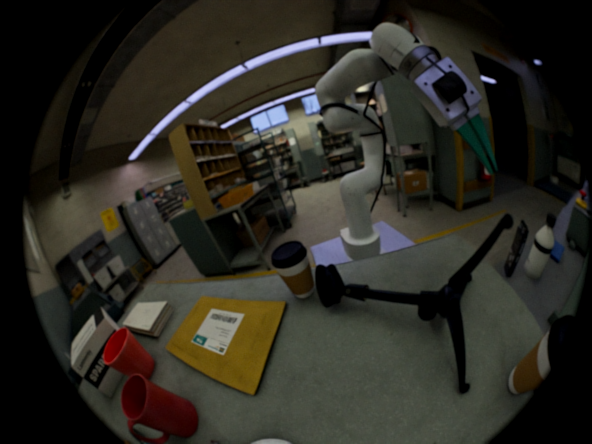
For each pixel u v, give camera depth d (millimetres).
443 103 148
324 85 305
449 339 133
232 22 952
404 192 1772
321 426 93
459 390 66
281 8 924
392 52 145
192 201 1475
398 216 1973
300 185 5953
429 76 138
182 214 1561
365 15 958
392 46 135
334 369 163
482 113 949
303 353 197
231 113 4586
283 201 2469
